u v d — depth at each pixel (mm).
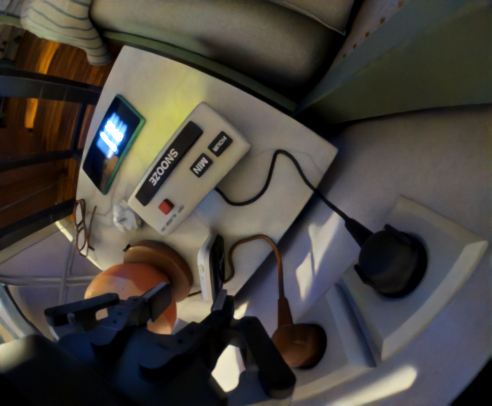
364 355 54
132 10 258
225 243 247
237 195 231
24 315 275
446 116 77
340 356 64
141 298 98
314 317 110
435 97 62
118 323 59
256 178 224
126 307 76
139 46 408
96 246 286
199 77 205
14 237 198
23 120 955
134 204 177
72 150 690
